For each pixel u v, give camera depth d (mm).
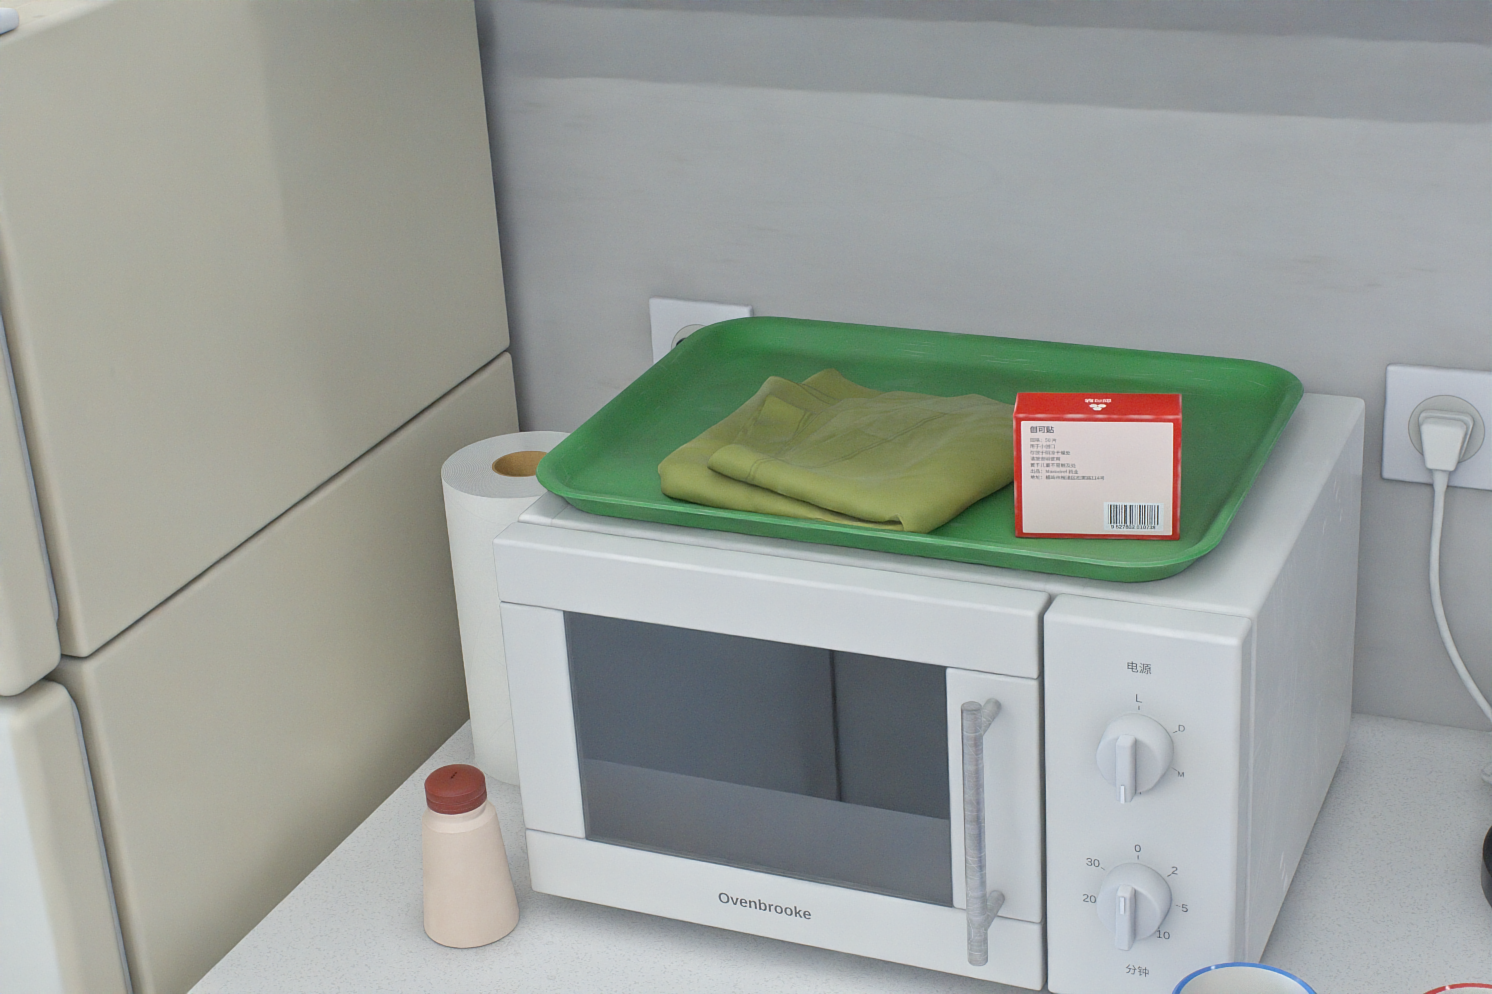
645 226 1856
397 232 1735
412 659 1822
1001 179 1726
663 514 1488
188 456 1537
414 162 1746
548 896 1624
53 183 1391
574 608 1496
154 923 1560
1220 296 1696
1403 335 1655
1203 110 1648
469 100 1807
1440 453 1644
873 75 1733
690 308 1858
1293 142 1632
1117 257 1714
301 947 1587
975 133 1720
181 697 1559
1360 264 1647
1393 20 1575
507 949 1572
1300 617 1481
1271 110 1630
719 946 1561
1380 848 1617
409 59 1724
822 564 1441
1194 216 1680
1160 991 1437
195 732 1578
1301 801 1560
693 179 1823
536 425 1969
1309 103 1618
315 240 1641
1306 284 1668
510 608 1516
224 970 1569
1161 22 1635
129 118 1447
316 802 1721
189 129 1501
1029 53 1681
